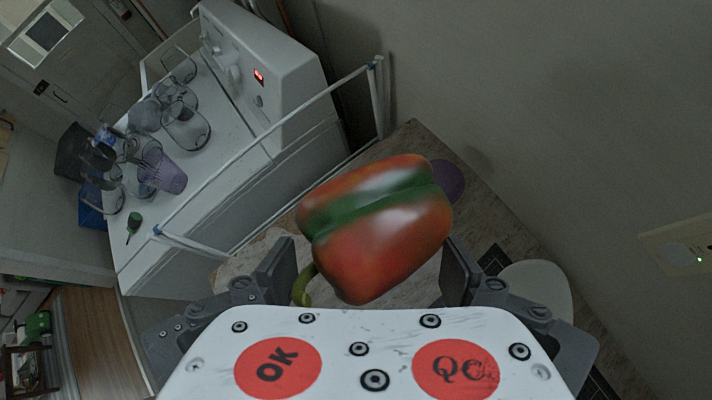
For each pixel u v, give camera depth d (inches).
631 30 4.07
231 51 19.91
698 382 5.88
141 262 18.50
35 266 35.02
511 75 9.58
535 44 7.39
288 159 20.93
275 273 4.27
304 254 17.91
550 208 12.48
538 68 8.03
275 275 4.26
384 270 4.64
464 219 16.89
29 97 42.83
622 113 5.80
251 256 18.49
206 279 26.33
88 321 56.61
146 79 35.18
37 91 43.18
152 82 37.39
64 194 53.42
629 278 8.62
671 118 4.31
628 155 6.35
